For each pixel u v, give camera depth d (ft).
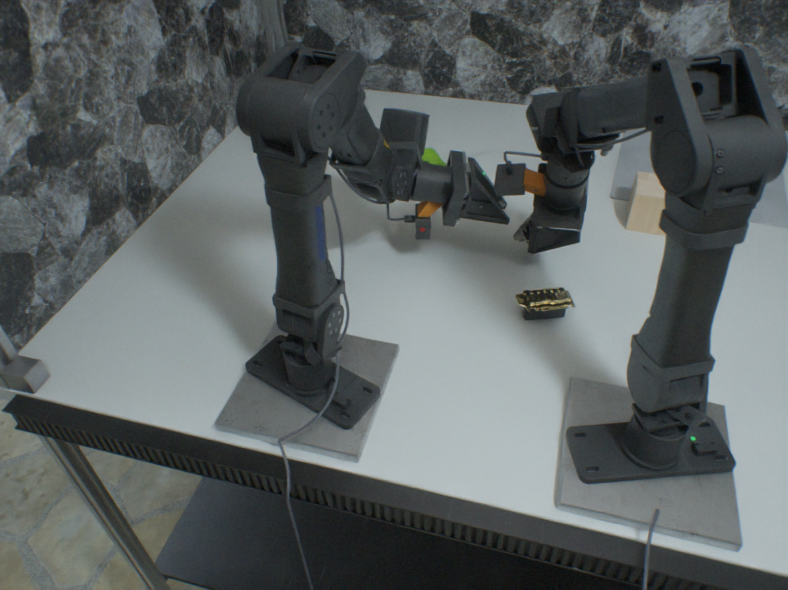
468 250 3.573
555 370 2.902
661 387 2.166
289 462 2.587
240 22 4.561
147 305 3.300
